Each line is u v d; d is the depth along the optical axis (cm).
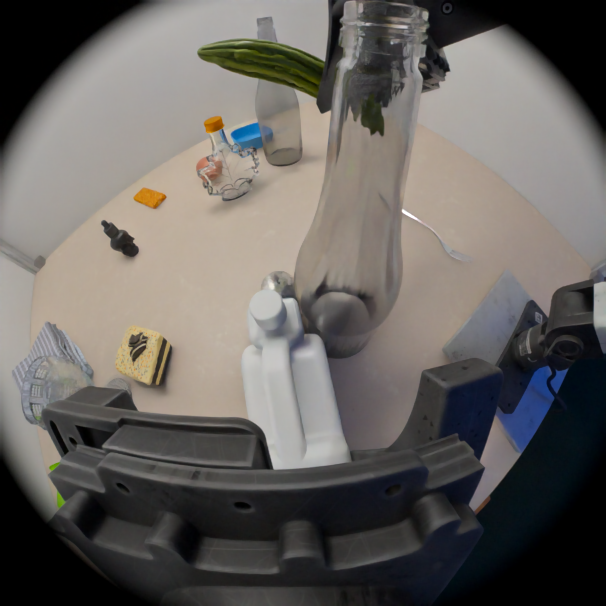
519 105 29.0
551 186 33.8
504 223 38.5
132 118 37.8
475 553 67.4
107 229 32.2
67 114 26.4
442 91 42.0
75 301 36.6
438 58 9.1
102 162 40.7
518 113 30.4
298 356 17.0
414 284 33.7
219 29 31.4
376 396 27.8
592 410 87.9
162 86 36.1
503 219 39.0
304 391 15.9
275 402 12.6
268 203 41.9
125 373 26.2
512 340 26.6
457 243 36.5
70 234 46.7
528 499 75.0
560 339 16.0
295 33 40.2
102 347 32.1
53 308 36.5
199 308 34.0
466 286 33.1
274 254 37.0
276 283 24.7
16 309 32.2
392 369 29.1
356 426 26.5
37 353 25.4
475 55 28.4
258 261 36.7
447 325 30.8
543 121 26.9
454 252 35.7
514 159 38.6
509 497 78.5
